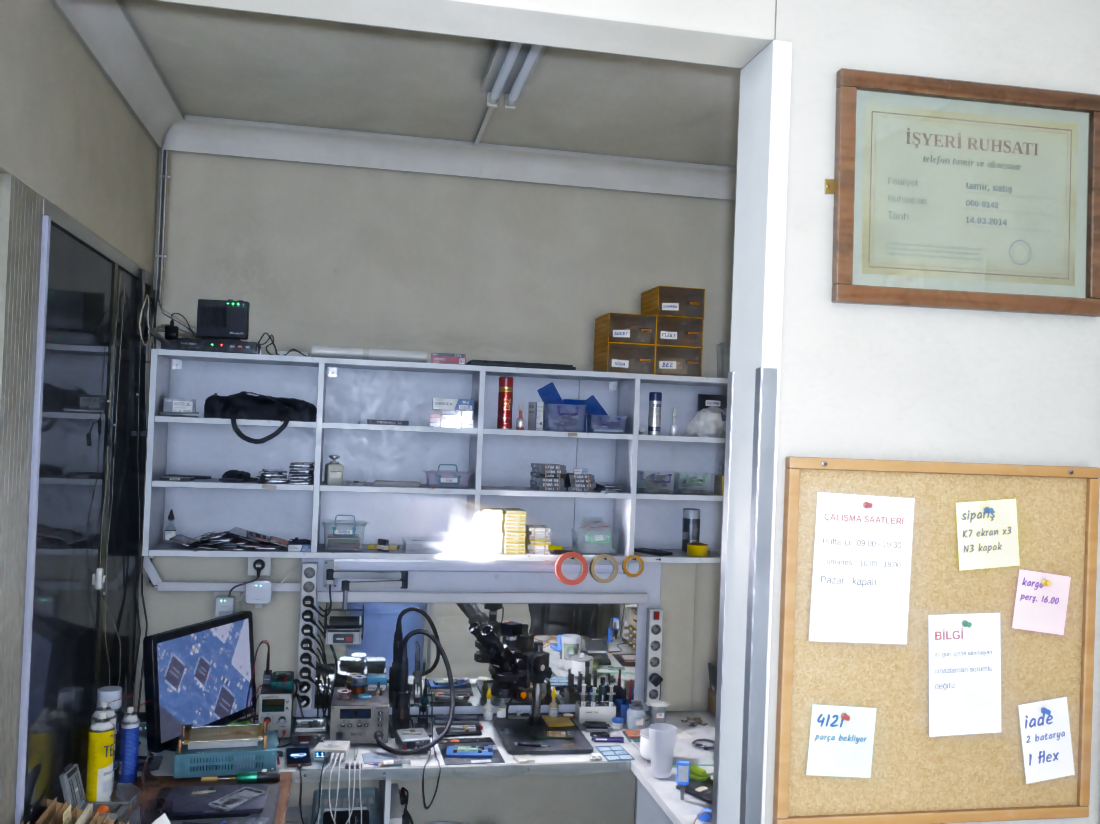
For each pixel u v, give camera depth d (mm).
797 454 1184
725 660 1248
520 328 3645
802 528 1174
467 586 3589
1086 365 1262
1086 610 1243
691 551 3545
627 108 3092
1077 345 1260
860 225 1196
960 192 1223
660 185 3738
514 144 3531
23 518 2162
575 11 1134
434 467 3574
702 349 3547
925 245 1213
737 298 1258
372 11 1145
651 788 2928
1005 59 1242
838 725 1180
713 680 3714
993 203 1232
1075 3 1262
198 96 3138
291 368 3478
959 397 1227
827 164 1194
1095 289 1248
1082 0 1264
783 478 1180
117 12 2460
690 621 3754
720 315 3797
